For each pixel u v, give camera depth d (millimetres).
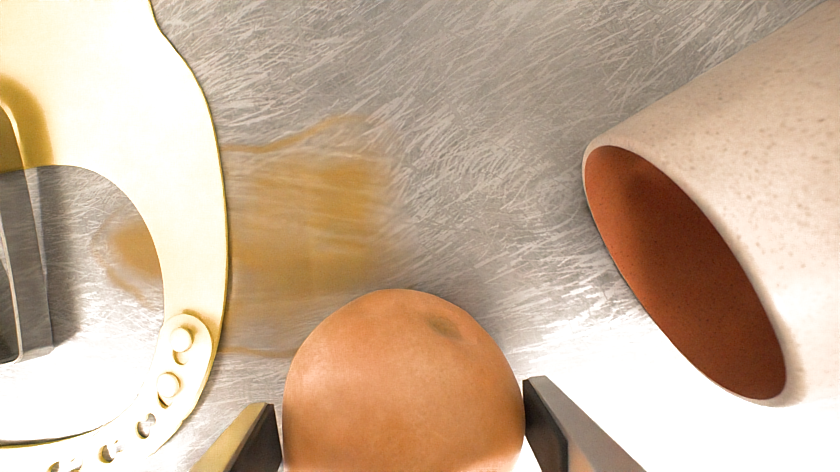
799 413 151
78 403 180
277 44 179
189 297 175
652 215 156
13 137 185
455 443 99
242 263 175
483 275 165
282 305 173
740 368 124
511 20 169
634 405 157
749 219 82
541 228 164
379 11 175
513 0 170
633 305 159
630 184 151
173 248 177
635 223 157
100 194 184
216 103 180
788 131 86
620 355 159
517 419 113
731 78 101
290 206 174
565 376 160
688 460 154
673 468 154
